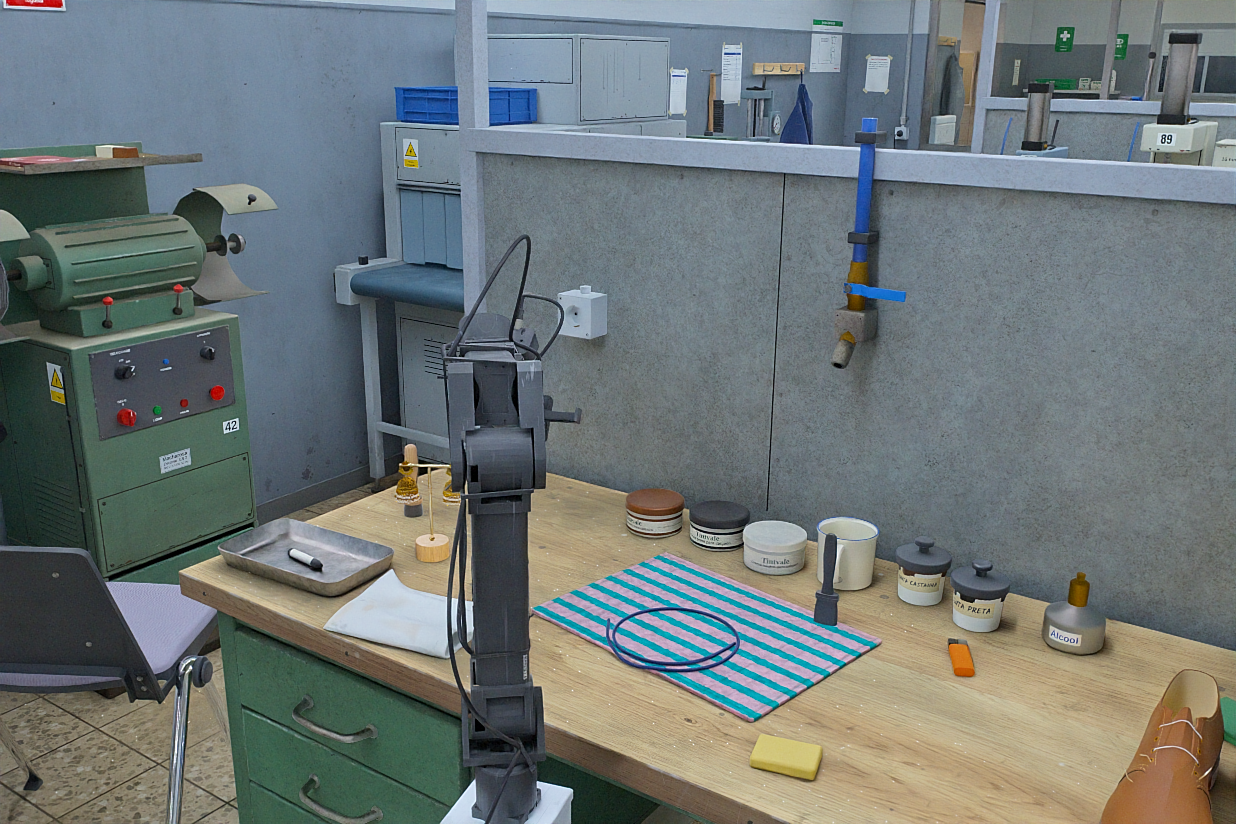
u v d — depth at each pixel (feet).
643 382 6.434
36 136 10.300
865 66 23.598
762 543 5.467
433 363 13.825
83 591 6.335
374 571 5.389
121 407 9.357
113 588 7.893
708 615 5.041
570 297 6.386
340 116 13.095
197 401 9.947
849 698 4.446
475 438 3.362
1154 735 3.716
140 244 9.545
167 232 9.746
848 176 5.378
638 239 6.221
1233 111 12.396
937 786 3.911
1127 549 5.118
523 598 3.525
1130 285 4.845
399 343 14.085
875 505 5.786
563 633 4.925
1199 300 4.707
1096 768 4.020
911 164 5.192
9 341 8.905
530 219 6.617
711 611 5.097
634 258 6.266
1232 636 4.951
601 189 6.281
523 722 3.657
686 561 5.603
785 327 5.829
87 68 10.572
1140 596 5.135
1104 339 4.958
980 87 13.856
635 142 6.006
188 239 9.904
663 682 4.546
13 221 8.681
